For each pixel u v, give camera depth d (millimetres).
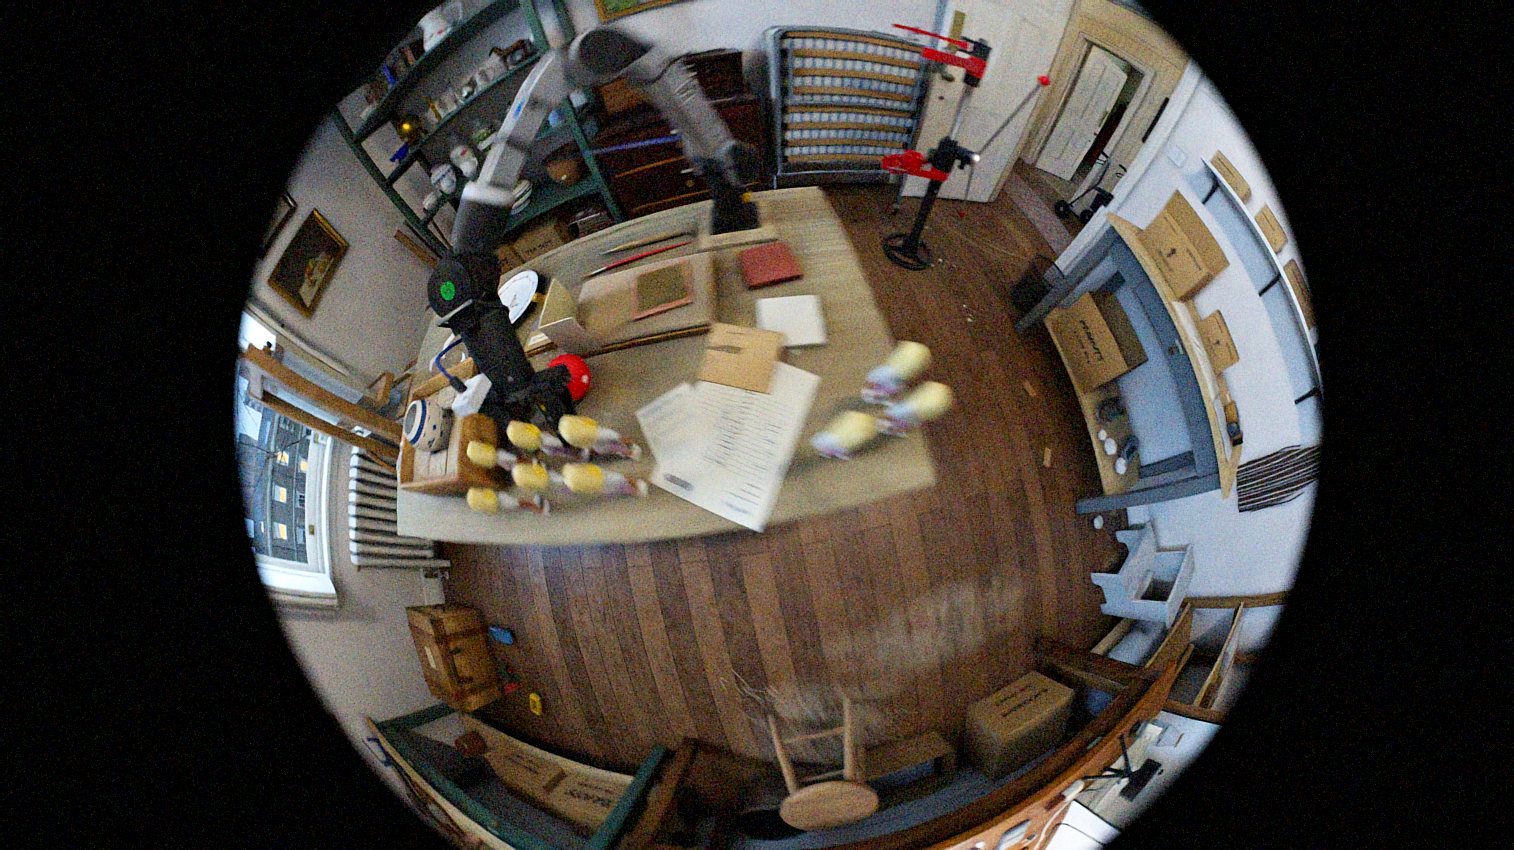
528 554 1013
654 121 839
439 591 854
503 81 436
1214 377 313
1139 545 694
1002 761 422
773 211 516
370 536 459
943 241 1533
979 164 1375
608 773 517
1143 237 480
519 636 870
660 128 885
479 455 246
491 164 127
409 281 891
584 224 1335
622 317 410
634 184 1117
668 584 1001
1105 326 809
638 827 228
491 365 223
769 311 420
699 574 1015
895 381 312
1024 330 1271
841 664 889
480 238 159
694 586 1000
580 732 714
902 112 947
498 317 213
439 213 894
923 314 1351
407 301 904
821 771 693
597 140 827
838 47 645
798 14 615
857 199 1651
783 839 370
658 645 916
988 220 1643
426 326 949
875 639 918
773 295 446
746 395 395
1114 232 561
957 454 1135
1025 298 1402
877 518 1070
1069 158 1839
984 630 887
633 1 382
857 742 748
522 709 707
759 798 530
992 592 941
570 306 405
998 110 935
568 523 343
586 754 659
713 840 366
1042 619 863
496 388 231
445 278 149
